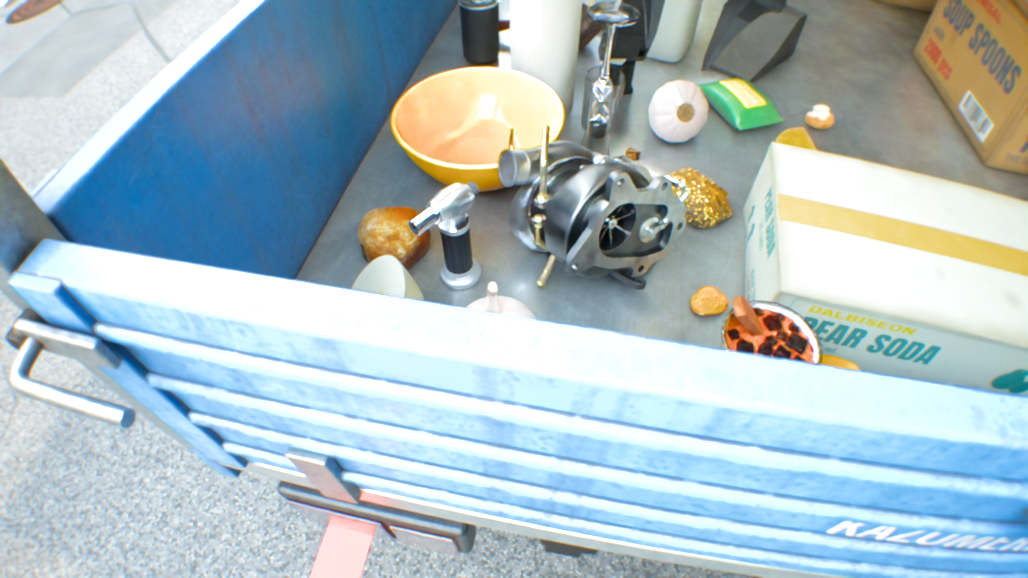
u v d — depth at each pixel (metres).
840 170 0.661
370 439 0.407
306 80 0.660
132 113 0.419
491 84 0.868
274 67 0.588
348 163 0.818
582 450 0.339
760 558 0.444
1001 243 0.585
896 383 0.262
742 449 0.286
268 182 0.619
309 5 0.632
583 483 0.389
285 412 0.380
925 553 0.373
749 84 0.943
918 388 0.260
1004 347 0.508
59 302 0.311
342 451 0.431
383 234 0.692
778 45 1.010
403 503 0.553
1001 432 0.243
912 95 1.013
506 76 0.855
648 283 0.711
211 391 0.386
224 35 0.499
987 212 0.618
